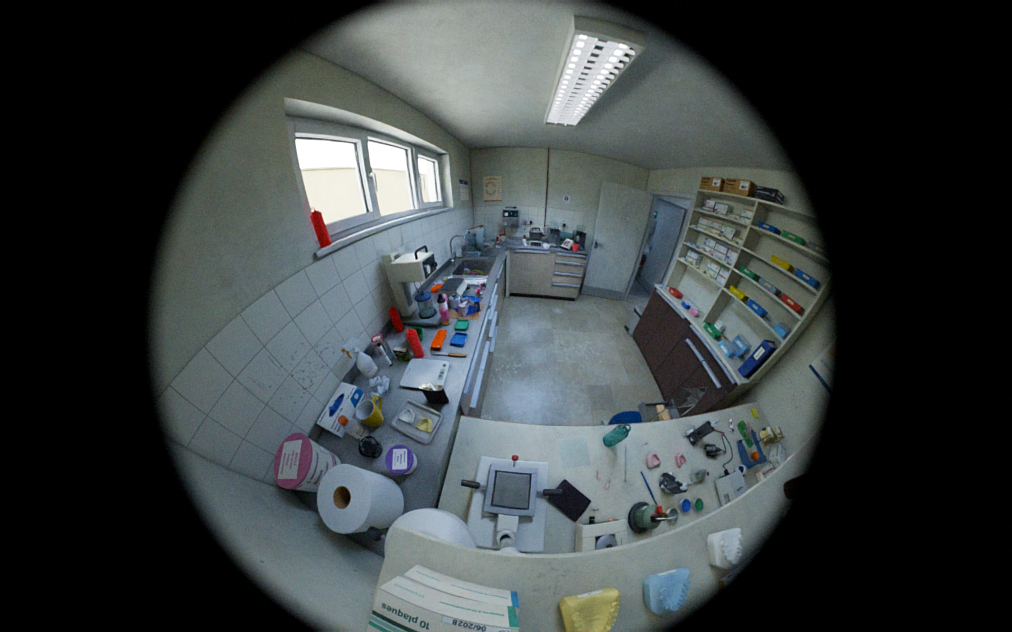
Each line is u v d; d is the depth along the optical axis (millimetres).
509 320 2603
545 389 1717
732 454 337
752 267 545
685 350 1172
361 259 769
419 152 1108
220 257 151
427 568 108
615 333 2311
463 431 701
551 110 758
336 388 663
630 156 1389
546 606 65
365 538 277
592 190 2111
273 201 265
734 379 602
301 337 487
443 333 991
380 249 897
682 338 1225
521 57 305
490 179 2287
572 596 70
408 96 557
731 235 661
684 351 1184
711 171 651
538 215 2561
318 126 304
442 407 689
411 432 597
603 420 1292
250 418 247
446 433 604
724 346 755
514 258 2628
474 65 369
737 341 703
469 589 83
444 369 820
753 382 506
